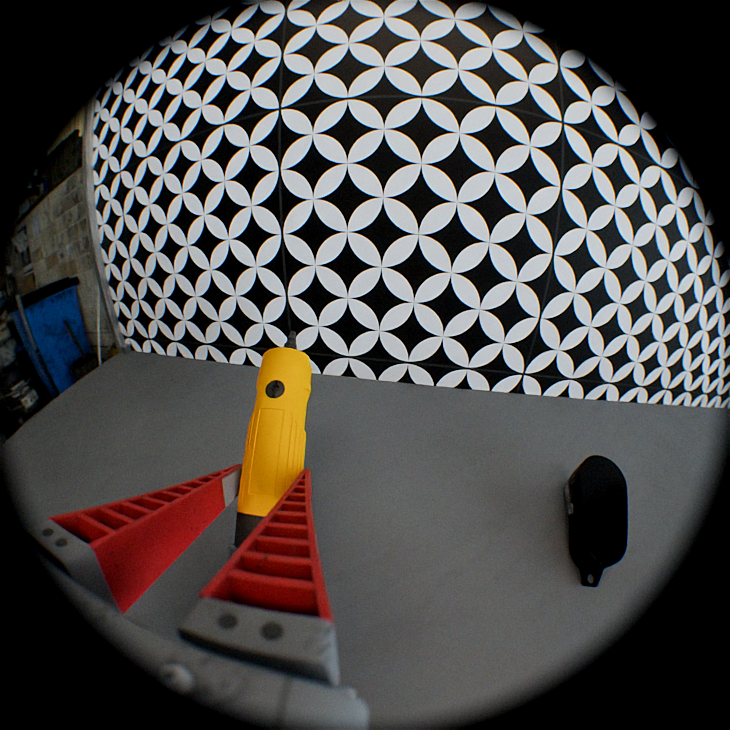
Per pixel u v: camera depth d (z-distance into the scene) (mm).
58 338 1294
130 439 270
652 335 275
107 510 66
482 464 264
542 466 251
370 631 129
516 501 218
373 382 404
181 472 241
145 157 280
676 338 261
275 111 241
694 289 214
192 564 158
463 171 250
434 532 200
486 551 178
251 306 388
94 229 350
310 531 83
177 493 107
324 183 285
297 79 214
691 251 191
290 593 52
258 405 167
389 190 278
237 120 249
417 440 300
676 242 198
